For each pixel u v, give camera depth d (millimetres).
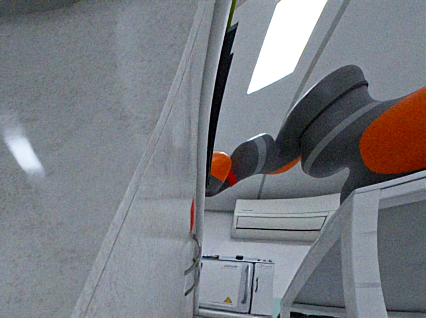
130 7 427
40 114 376
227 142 1963
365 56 1667
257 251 2164
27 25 506
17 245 231
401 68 1704
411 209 586
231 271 1400
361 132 869
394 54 1675
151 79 338
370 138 838
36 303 190
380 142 815
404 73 1716
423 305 796
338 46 1643
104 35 426
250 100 1765
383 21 1618
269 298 1272
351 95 958
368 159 827
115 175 252
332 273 744
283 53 1646
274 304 1886
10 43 496
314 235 2037
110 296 236
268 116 1805
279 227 2072
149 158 279
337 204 1953
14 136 360
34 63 454
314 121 985
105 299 226
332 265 720
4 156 336
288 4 1577
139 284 317
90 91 371
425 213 593
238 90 1744
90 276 194
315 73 1687
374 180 823
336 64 1674
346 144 889
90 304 201
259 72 1687
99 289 212
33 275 206
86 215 230
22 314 188
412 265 690
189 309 1003
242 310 1277
